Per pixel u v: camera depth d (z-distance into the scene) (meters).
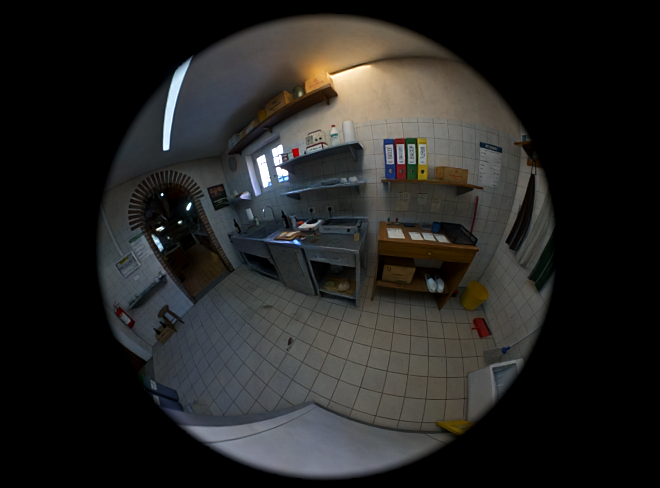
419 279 1.187
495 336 0.428
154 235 3.815
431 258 0.839
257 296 1.784
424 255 0.859
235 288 1.997
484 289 0.777
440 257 0.794
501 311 0.471
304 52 0.305
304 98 0.726
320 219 1.562
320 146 0.970
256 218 2.112
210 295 1.854
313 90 0.650
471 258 0.644
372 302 1.422
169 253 2.600
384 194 1.146
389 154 0.723
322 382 0.741
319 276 1.661
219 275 2.456
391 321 1.143
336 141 0.930
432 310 1.079
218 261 3.147
